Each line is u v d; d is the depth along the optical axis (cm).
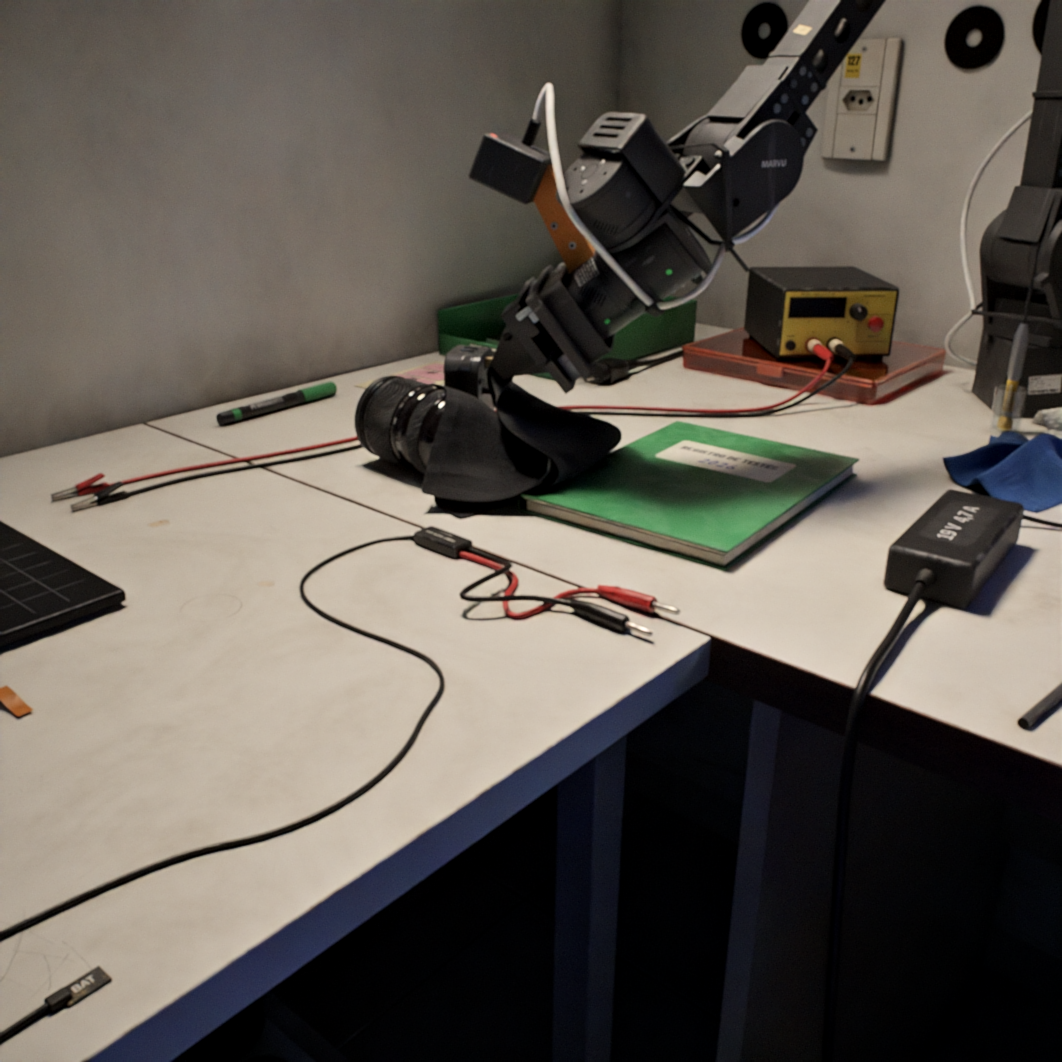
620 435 84.5
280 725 51.4
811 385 102.2
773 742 63.2
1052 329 95.5
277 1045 100.6
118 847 43.2
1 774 47.7
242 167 97.0
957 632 60.5
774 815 65.8
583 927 67.0
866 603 63.8
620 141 69.1
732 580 66.6
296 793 46.5
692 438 88.1
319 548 70.7
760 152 72.3
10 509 76.7
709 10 123.5
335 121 103.4
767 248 127.4
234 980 38.0
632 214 70.8
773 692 58.4
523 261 129.2
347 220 107.6
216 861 42.5
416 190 113.4
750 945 69.3
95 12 83.7
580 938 67.5
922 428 96.0
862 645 59.1
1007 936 133.0
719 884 150.6
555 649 58.4
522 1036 126.5
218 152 94.8
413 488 81.1
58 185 85.0
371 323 113.5
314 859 42.6
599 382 108.4
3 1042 34.5
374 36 104.2
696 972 135.7
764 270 114.8
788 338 107.2
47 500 78.3
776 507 74.1
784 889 70.8
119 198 89.1
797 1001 79.6
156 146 90.3
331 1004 130.7
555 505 74.6
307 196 103.2
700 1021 128.7
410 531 73.4
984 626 61.2
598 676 55.8
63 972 37.2
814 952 79.6
